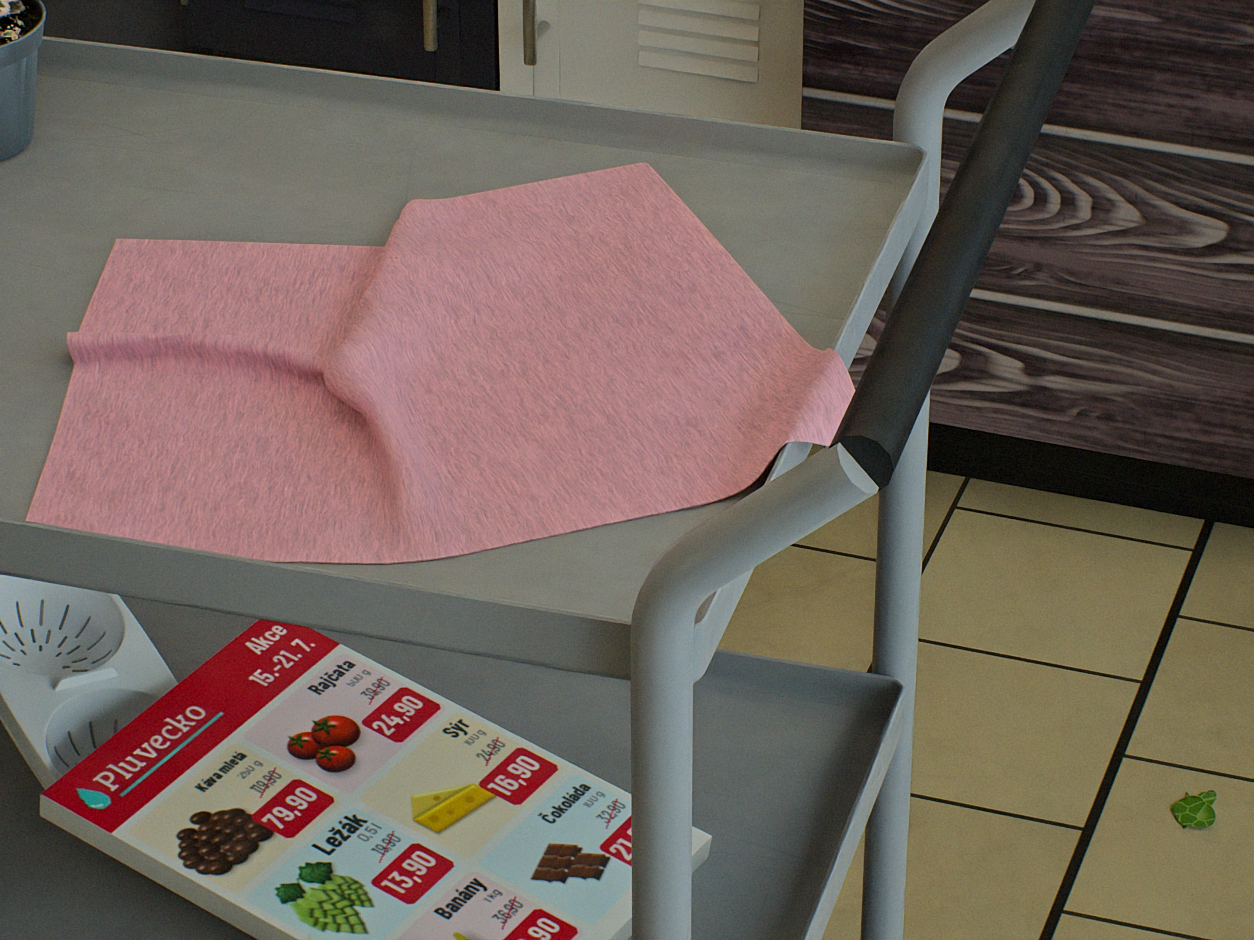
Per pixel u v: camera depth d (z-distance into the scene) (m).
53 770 1.881
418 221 1.782
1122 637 3.025
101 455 1.608
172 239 1.781
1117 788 2.848
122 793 1.854
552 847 1.863
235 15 3.298
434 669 2.039
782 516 1.385
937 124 1.825
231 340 1.659
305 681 1.943
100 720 1.944
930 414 3.132
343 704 1.932
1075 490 3.206
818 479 1.374
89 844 1.903
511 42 3.217
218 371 1.667
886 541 1.958
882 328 3.103
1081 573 3.107
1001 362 3.081
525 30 3.154
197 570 1.513
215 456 1.607
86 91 1.922
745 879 1.879
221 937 1.838
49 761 1.885
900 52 2.962
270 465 1.600
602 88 3.210
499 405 1.644
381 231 1.787
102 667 1.946
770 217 1.799
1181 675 2.978
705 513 1.570
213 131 1.881
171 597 1.524
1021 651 3.008
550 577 1.528
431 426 1.628
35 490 1.585
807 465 1.380
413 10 3.233
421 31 3.241
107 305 1.723
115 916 1.852
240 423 1.631
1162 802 2.832
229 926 1.845
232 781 1.872
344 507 1.571
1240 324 2.986
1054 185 2.978
